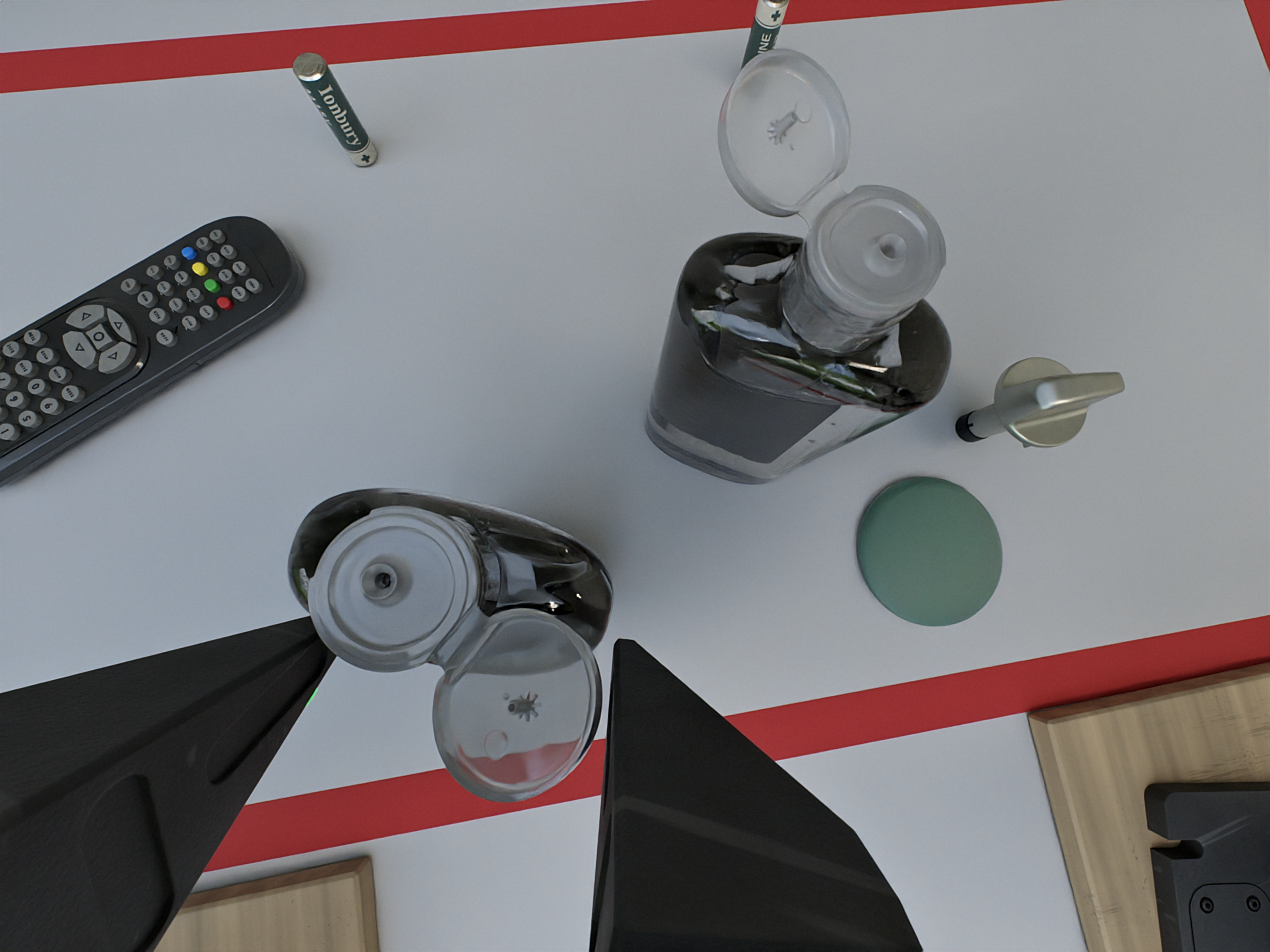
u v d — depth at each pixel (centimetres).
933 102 29.2
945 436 26.4
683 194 27.4
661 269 26.7
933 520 25.0
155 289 23.0
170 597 22.9
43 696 5.7
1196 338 28.2
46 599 22.5
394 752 22.6
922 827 23.6
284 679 7.7
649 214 27.1
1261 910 21.8
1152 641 25.5
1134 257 28.6
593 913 6.3
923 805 23.7
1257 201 29.7
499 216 26.5
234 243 23.6
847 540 25.3
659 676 8.4
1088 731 23.3
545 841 22.4
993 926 23.1
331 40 27.3
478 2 28.2
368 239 25.9
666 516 24.8
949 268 27.8
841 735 23.9
